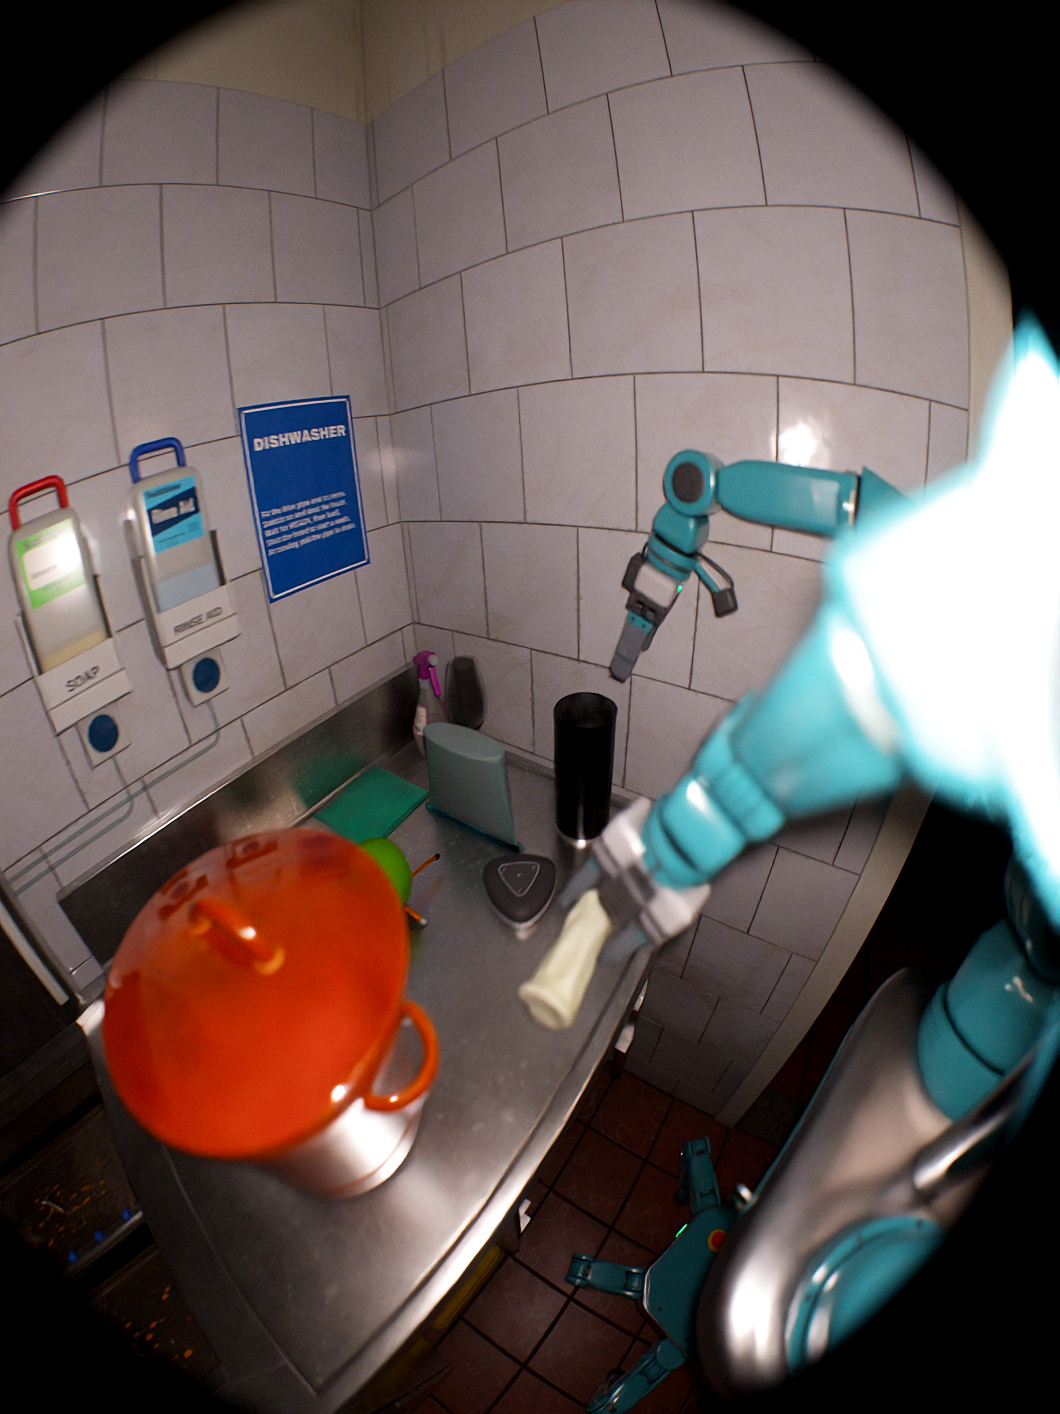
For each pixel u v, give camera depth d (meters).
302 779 0.844
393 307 0.731
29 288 0.281
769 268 0.362
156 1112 0.195
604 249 0.476
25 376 0.325
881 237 0.251
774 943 0.697
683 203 0.384
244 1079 0.220
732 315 0.419
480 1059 0.471
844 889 0.573
